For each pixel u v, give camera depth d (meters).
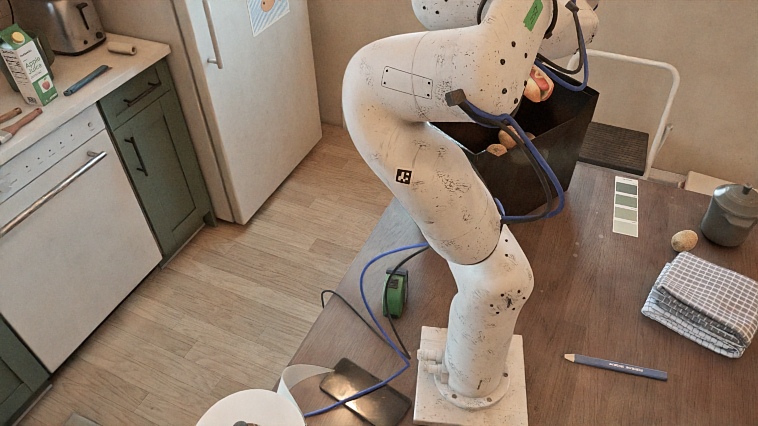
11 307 1.599
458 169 0.526
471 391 0.827
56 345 1.798
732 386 0.870
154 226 2.092
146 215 2.051
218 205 2.408
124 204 1.925
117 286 1.999
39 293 1.682
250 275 2.265
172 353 1.990
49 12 1.709
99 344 2.023
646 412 0.843
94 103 1.686
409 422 0.842
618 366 0.897
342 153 2.886
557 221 1.168
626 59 1.925
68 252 1.748
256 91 2.235
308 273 2.268
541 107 1.206
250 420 0.543
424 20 0.554
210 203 2.395
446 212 0.542
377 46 0.505
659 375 0.882
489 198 0.598
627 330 0.958
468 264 0.619
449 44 0.452
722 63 2.025
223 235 2.445
